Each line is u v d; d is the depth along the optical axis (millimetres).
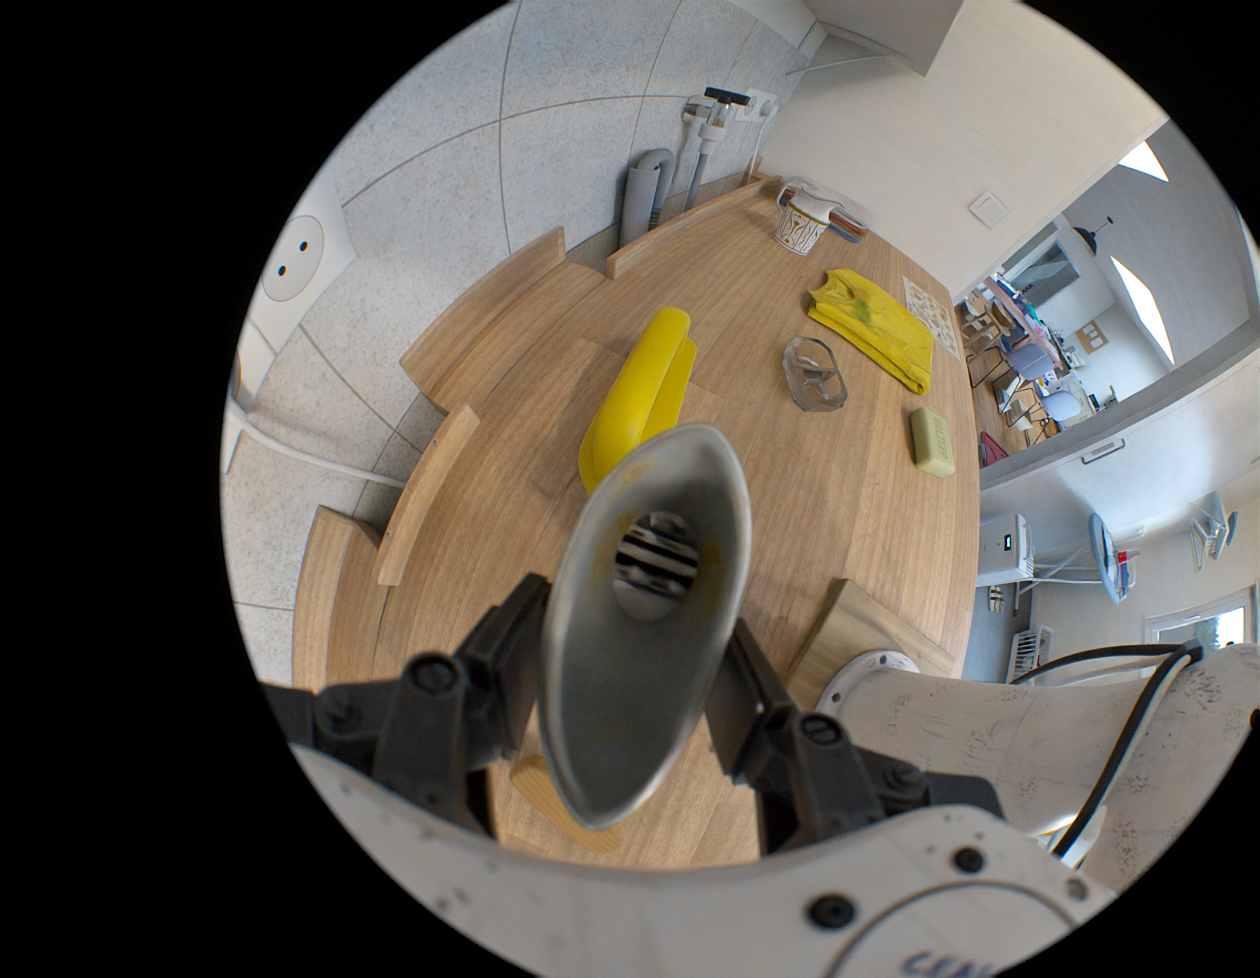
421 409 170
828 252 475
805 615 243
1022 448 2645
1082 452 859
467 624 140
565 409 220
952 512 357
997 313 1800
